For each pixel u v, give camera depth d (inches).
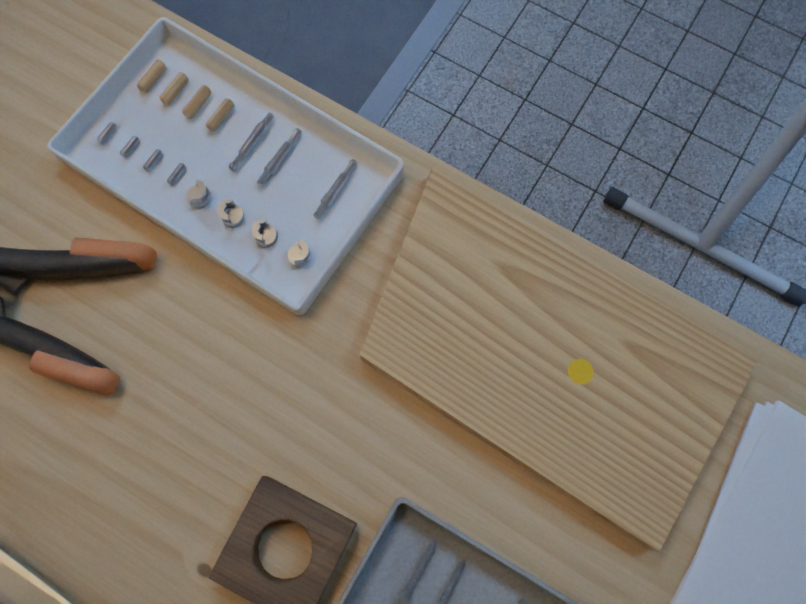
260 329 16.11
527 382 15.21
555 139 50.25
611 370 15.30
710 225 46.20
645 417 15.01
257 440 15.40
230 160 17.19
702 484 15.20
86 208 16.93
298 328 16.12
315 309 16.25
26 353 15.30
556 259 16.02
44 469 15.20
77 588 14.53
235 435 15.43
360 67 51.69
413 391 15.22
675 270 47.50
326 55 51.96
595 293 15.79
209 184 17.01
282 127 17.46
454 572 14.41
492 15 53.19
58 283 16.39
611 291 15.81
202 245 15.95
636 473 14.68
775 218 48.67
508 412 15.02
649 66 52.00
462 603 14.38
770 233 48.31
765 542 14.73
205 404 15.62
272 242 16.42
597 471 14.69
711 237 46.28
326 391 15.72
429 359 15.34
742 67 52.02
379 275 16.50
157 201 16.87
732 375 15.28
